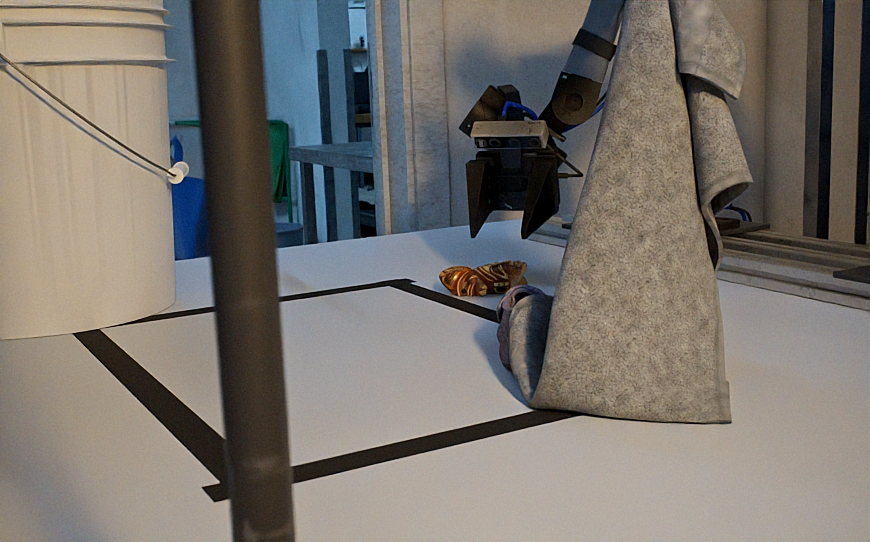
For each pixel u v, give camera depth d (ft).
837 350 2.786
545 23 6.346
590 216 2.398
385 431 2.288
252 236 0.873
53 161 3.207
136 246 3.448
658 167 2.385
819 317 3.153
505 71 6.261
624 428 2.246
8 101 3.128
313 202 11.187
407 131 6.009
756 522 1.760
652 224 2.373
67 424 2.423
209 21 0.840
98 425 2.407
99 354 3.051
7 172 3.169
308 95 15.384
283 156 16.461
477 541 1.730
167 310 3.620
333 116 15.019
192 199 17.985
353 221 15.395
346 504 1.902
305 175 11.101
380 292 3.782
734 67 2.390
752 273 3.636
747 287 3.619
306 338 3.146
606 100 2.491
